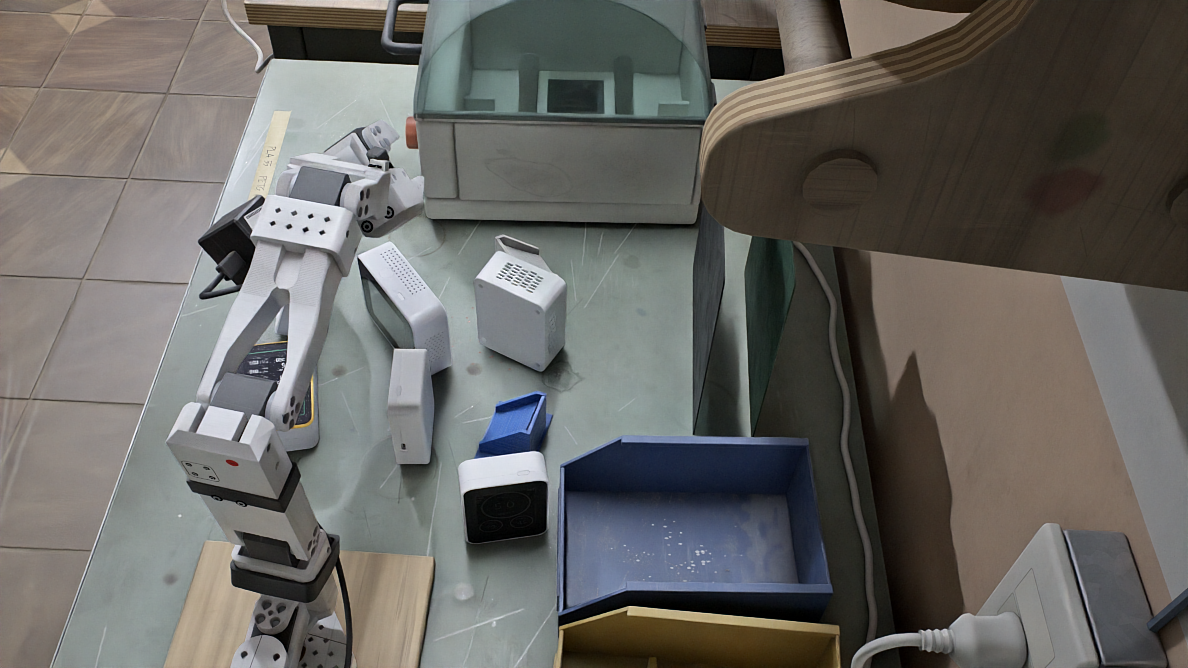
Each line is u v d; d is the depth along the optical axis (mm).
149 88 2444
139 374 1926
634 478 832
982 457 675
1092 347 537
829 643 711
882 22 953
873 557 822
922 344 802
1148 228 329
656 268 1010
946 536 733
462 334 951
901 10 896
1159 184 315
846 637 780
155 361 1945
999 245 337
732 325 967
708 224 864
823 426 899
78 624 768
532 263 980
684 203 1014
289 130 1120
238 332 594
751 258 945
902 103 295
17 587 1657
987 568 659
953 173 314
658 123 939
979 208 325
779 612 738
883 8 952
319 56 1289
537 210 1021
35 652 1592
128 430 1849
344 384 912
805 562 783
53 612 1633
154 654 755
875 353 927
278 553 656
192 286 977
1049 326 587
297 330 594
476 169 980
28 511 1742
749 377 904
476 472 764
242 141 1109
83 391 1898
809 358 946
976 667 515
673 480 835
